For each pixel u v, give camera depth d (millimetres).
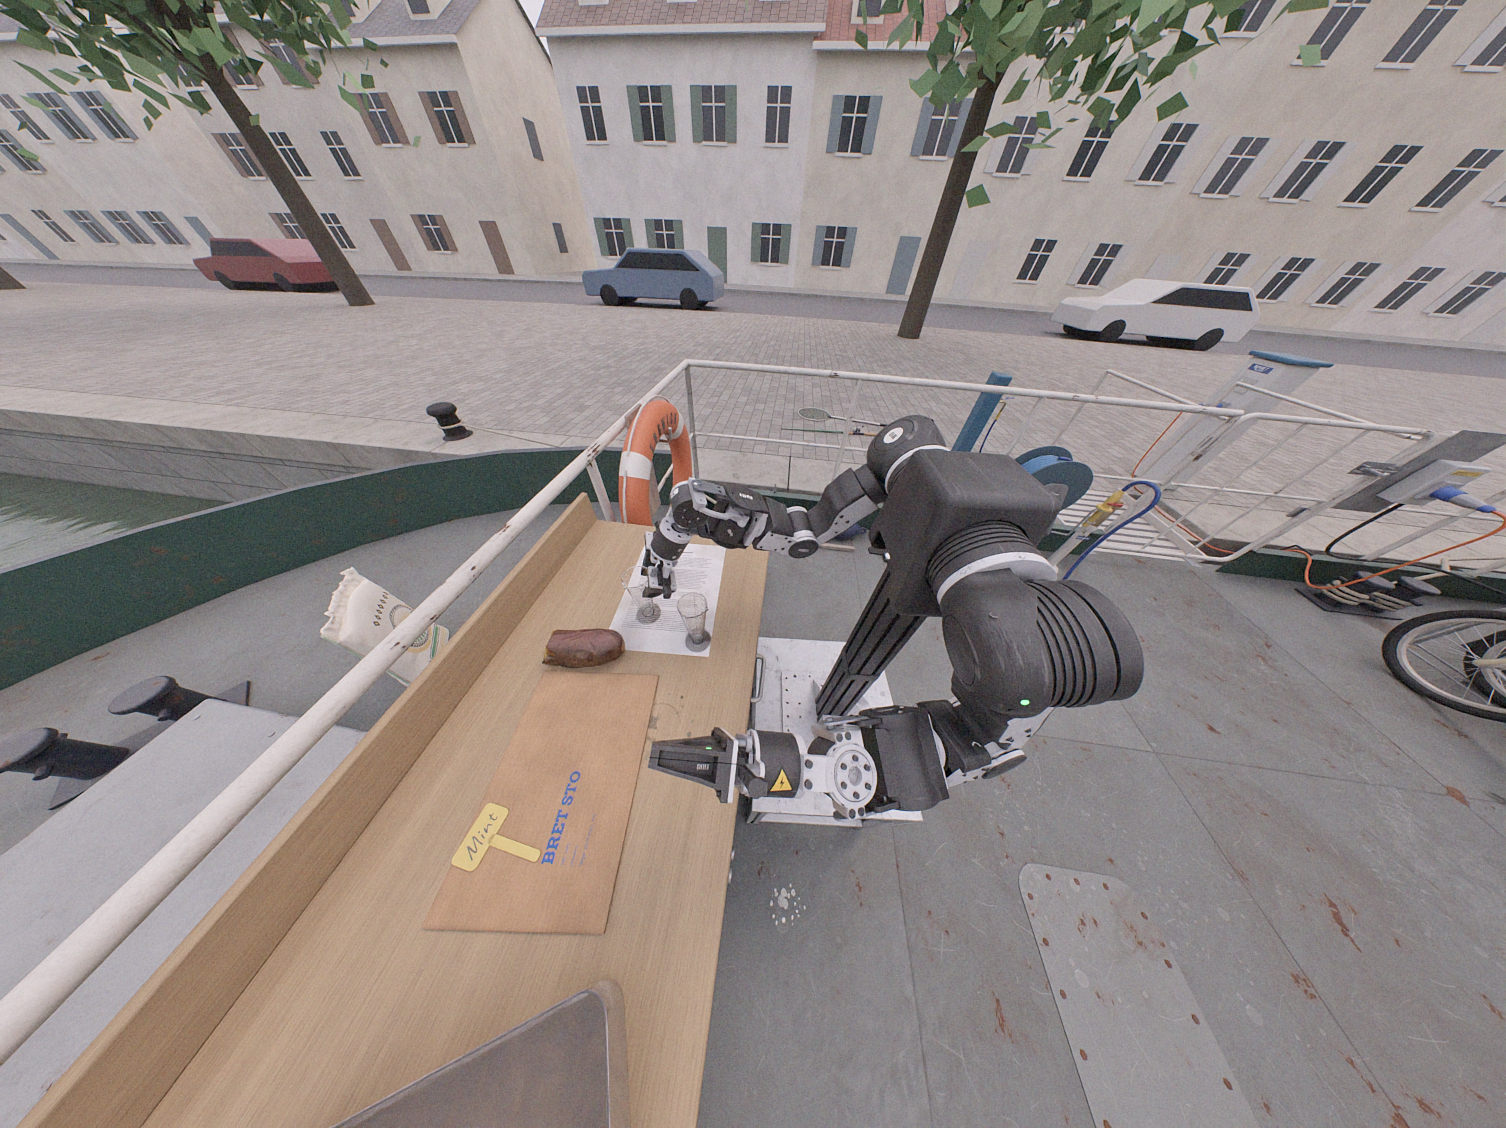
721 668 564
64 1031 602
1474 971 827
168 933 697
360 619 1051
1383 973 823
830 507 516
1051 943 853
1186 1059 724
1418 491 1392
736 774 263
